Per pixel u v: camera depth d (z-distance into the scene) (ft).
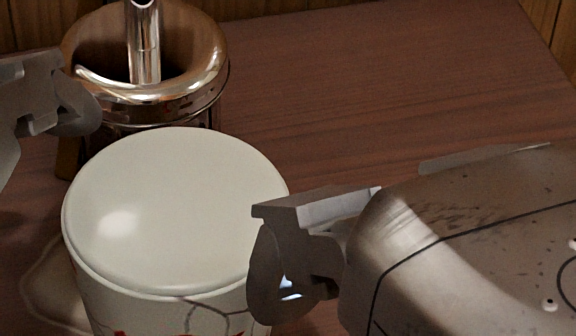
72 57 1.612
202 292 1.342
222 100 2.234
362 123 2.203
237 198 1.428
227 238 1.382
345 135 2.178
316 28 2.403
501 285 0.827
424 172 1.160
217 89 1.633
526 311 0.808
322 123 2.199
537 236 0.873
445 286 0.836
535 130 2.208
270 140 2.160
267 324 1.187
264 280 1.107
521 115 2.237
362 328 0.904
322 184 2.085
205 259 1.360
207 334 1.407
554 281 0.833
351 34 2.393
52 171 2.082
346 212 1.014
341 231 0.941
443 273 0.843
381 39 2.386
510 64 2.345
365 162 2.129
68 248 1.389
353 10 2.452
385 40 2.384
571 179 0.934
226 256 1.366
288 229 1.020
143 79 1.581
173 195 1.422
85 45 1.629
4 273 1.911
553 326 0.798
